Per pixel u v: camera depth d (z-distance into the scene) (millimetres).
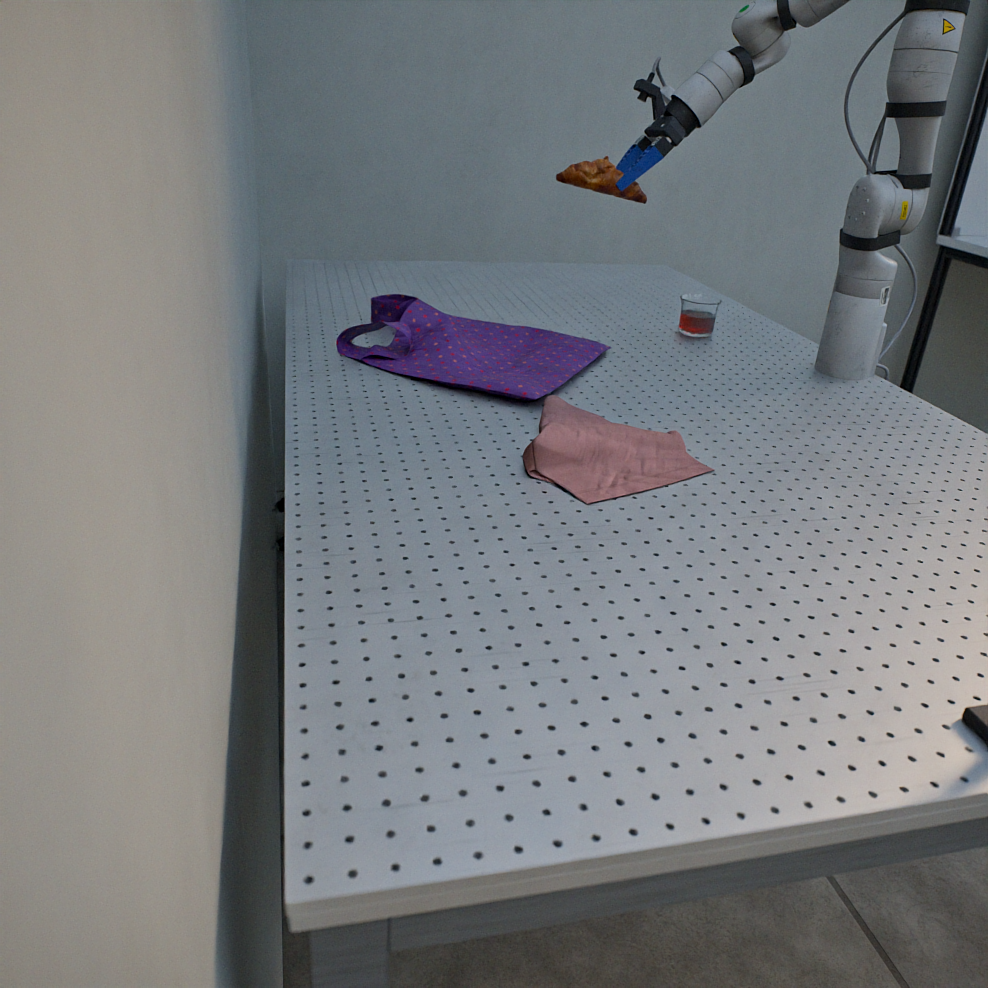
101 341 268
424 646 680
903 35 1211
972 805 571
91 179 264
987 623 758
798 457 1087
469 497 927
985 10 2427
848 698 651
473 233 2375
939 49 1188
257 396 1531
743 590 786
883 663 695
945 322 2903
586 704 628
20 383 184
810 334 2794
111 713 253
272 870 1109
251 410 1269
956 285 2844
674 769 572
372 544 822
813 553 858
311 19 2039
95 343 259
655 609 748
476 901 499
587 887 533
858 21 2356
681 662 681
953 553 875
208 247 673
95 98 275
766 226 2578
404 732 589
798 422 1206
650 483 983
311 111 2133
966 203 2622
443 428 1104
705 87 1349
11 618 170
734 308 1833
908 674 683
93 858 221
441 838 508
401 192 2277
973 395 3084
